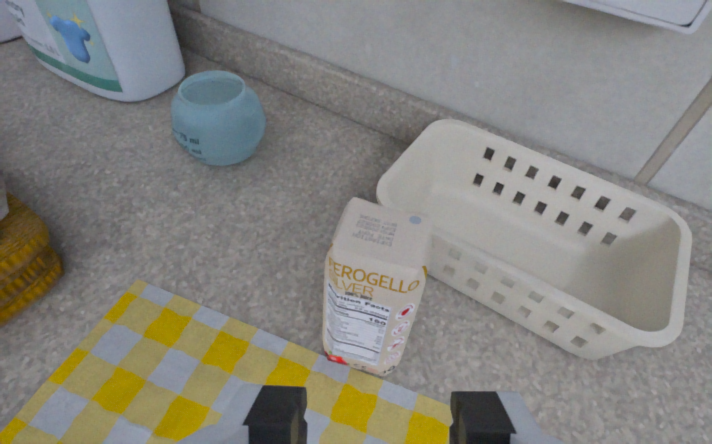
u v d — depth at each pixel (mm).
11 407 221
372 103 381
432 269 283
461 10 304
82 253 286
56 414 219
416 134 377
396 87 375
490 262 233
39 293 260
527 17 284
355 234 180
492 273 245
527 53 299
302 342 257
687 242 255
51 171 334
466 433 79
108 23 342
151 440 214
